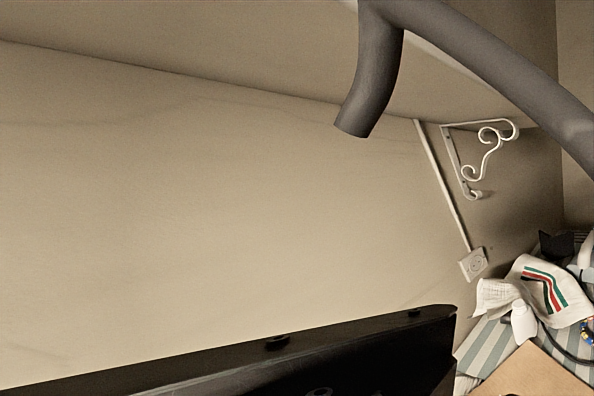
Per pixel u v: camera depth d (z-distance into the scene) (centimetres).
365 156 23.9
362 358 7.5
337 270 22.1
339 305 22.5
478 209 46.8
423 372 8.5
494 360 33.3
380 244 26.3
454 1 35.1
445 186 35.4
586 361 32.4
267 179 17.0
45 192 10.3
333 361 6.9
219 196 14.9
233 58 11.7
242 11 8.3
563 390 28.2
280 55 11.6
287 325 18.8
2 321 9.7
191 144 13.8
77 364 11.2
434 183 34.0
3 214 9.6
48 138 10.2
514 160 63.6
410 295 31.2
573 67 105.1
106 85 11.3
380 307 26.9
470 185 43.3
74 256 10.9
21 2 7.4
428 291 34.5
